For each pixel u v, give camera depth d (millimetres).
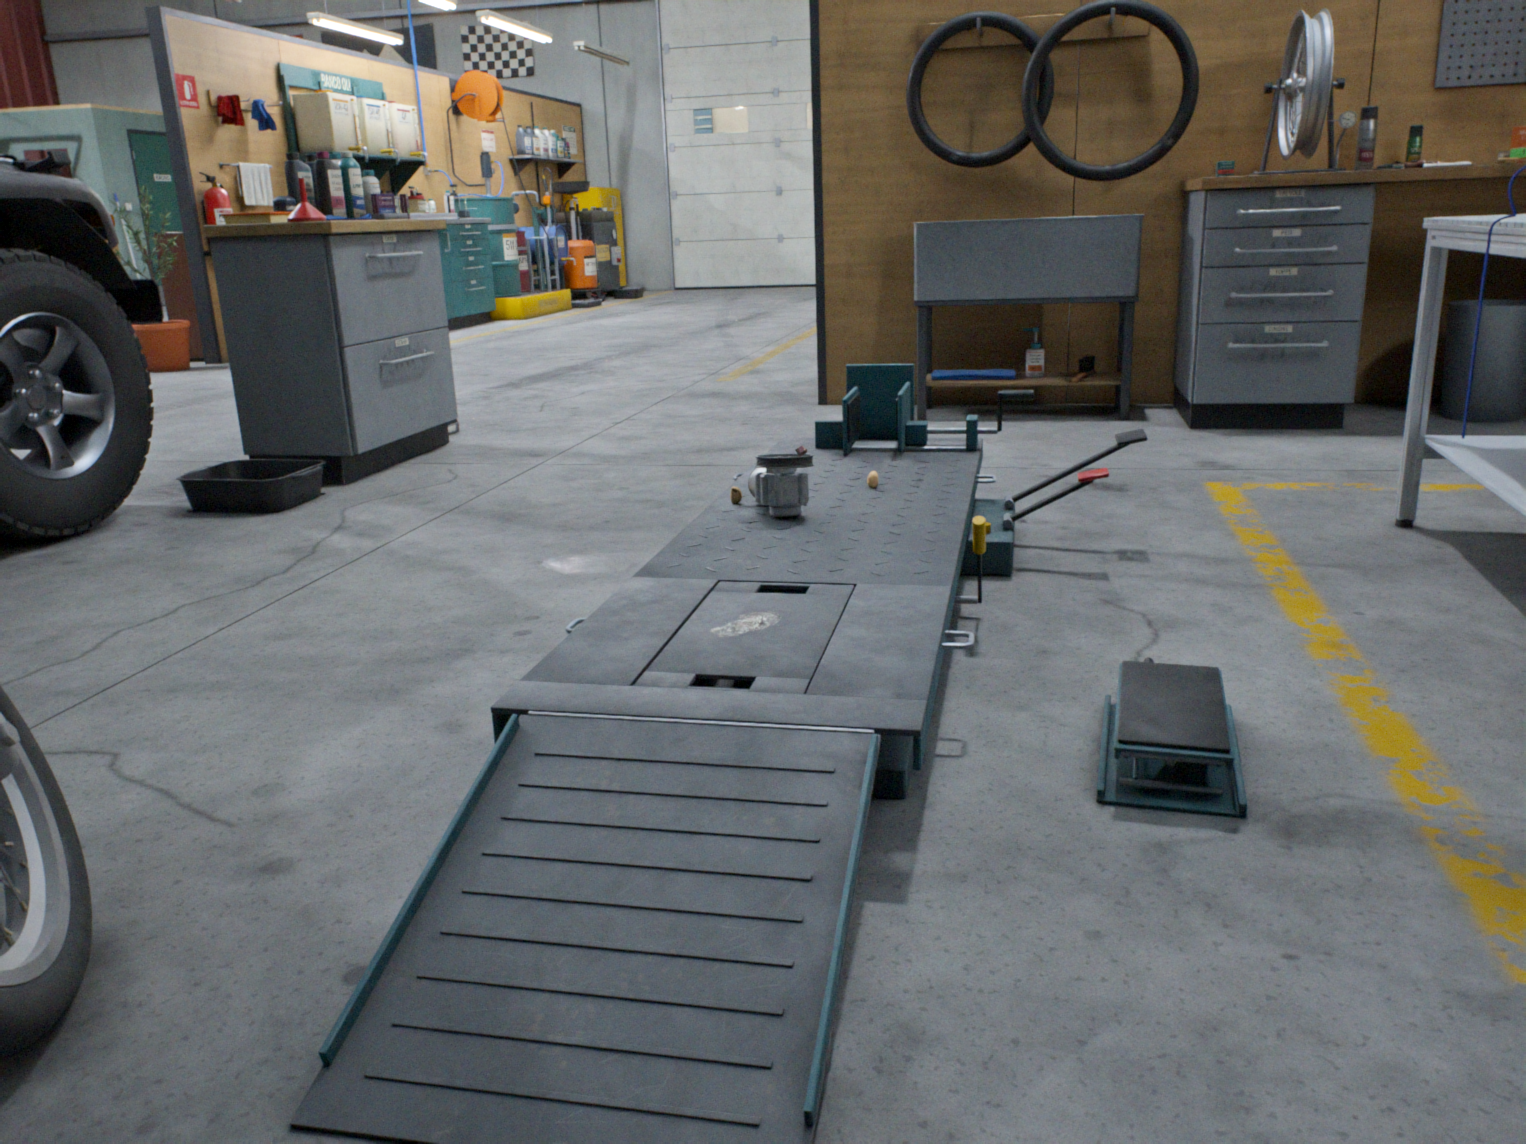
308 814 1775
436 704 2168
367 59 9783
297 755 1978
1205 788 1698
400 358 4301
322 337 3943
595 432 4928
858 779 1486
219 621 2681
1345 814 1667
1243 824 1650
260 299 3951
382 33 11582
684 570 2297
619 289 13364
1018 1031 1252
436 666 2356
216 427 5410
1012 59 4859
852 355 5329
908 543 2428
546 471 4183
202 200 7884
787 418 5098
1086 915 1451
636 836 1437
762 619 2007
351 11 14665
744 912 1319
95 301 3507
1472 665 2174
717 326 9584
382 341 4178
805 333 8743
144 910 1539
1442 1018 1250
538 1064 1182
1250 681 2137
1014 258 4663
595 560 3056
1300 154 4740
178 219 15413
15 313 3244
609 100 14317
